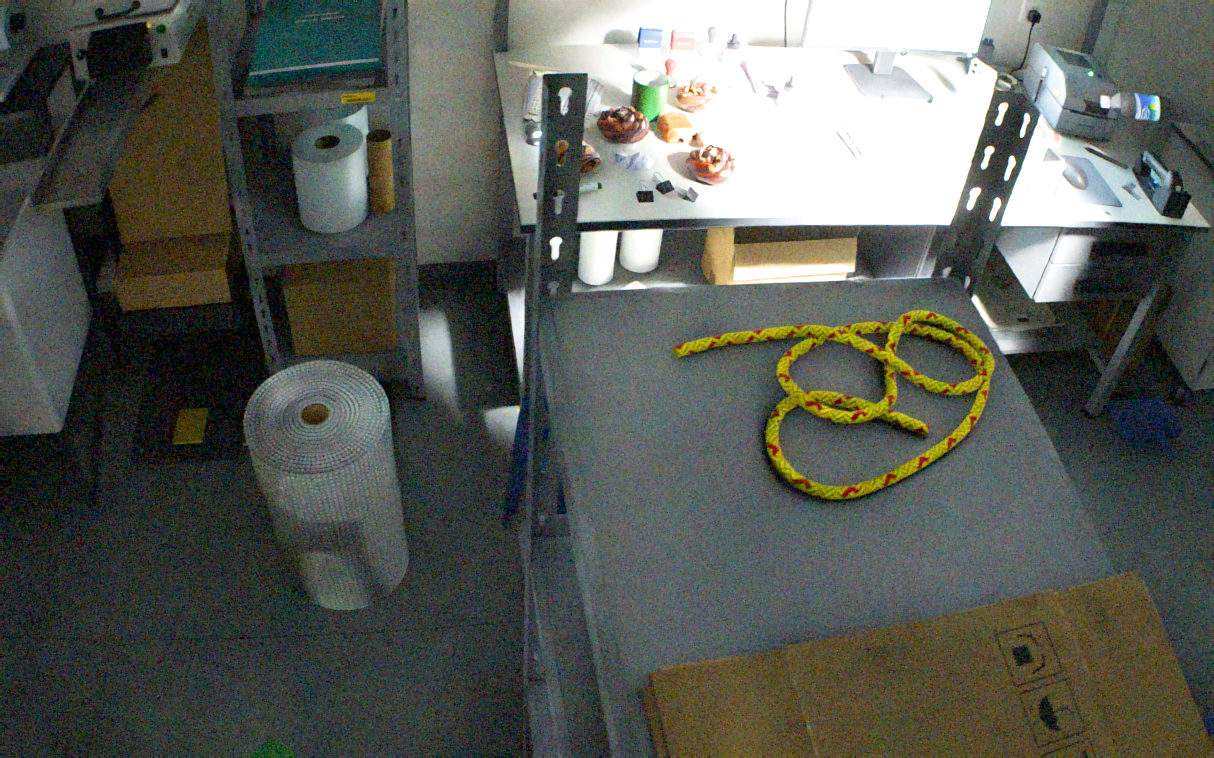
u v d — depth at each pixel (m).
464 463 2.431
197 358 2.584
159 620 2.024
